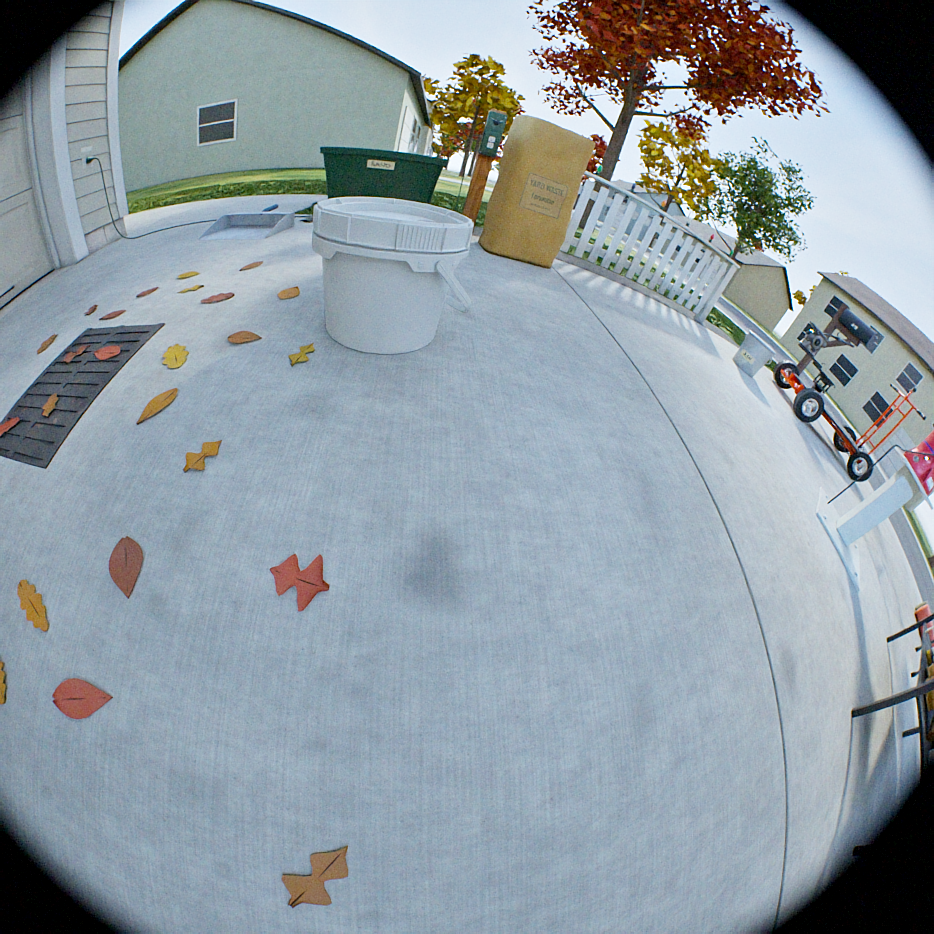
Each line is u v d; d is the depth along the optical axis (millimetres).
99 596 226
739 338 2513
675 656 335
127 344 492
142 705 180
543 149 929
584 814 198
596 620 359
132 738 152
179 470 361
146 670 205
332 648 285
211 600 278
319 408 487
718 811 172
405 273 476
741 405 1036
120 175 803
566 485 494
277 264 852
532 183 1057
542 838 179
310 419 469
